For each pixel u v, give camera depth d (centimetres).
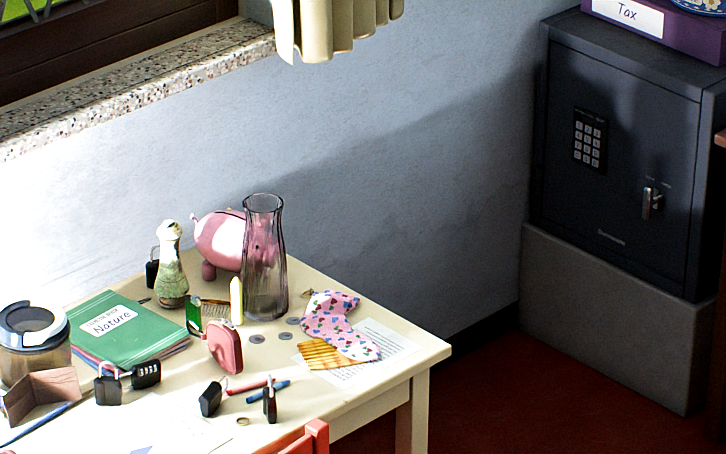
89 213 355.0
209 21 371.6
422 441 356.4
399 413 353.9
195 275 365.7
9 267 346.5
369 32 366.9
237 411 331.0
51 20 345.8
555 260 438.2
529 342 450.6
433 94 407.4
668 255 415.5
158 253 370.3
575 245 433.7
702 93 393.8
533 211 439.4
